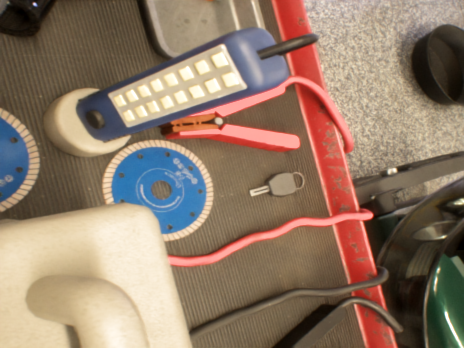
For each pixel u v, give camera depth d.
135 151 0.528
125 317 0.213
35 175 0.468
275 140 0.606
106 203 0.502
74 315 0.215
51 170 0.479
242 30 0.323
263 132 0.597
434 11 2.559
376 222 1.350
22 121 0.471
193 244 0.553
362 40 2.207
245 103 0.589
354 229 0.657
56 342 0.255
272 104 0.646
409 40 2.402
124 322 0.212
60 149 0.483
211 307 0.554
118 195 0.511
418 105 2.366
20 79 0.476
